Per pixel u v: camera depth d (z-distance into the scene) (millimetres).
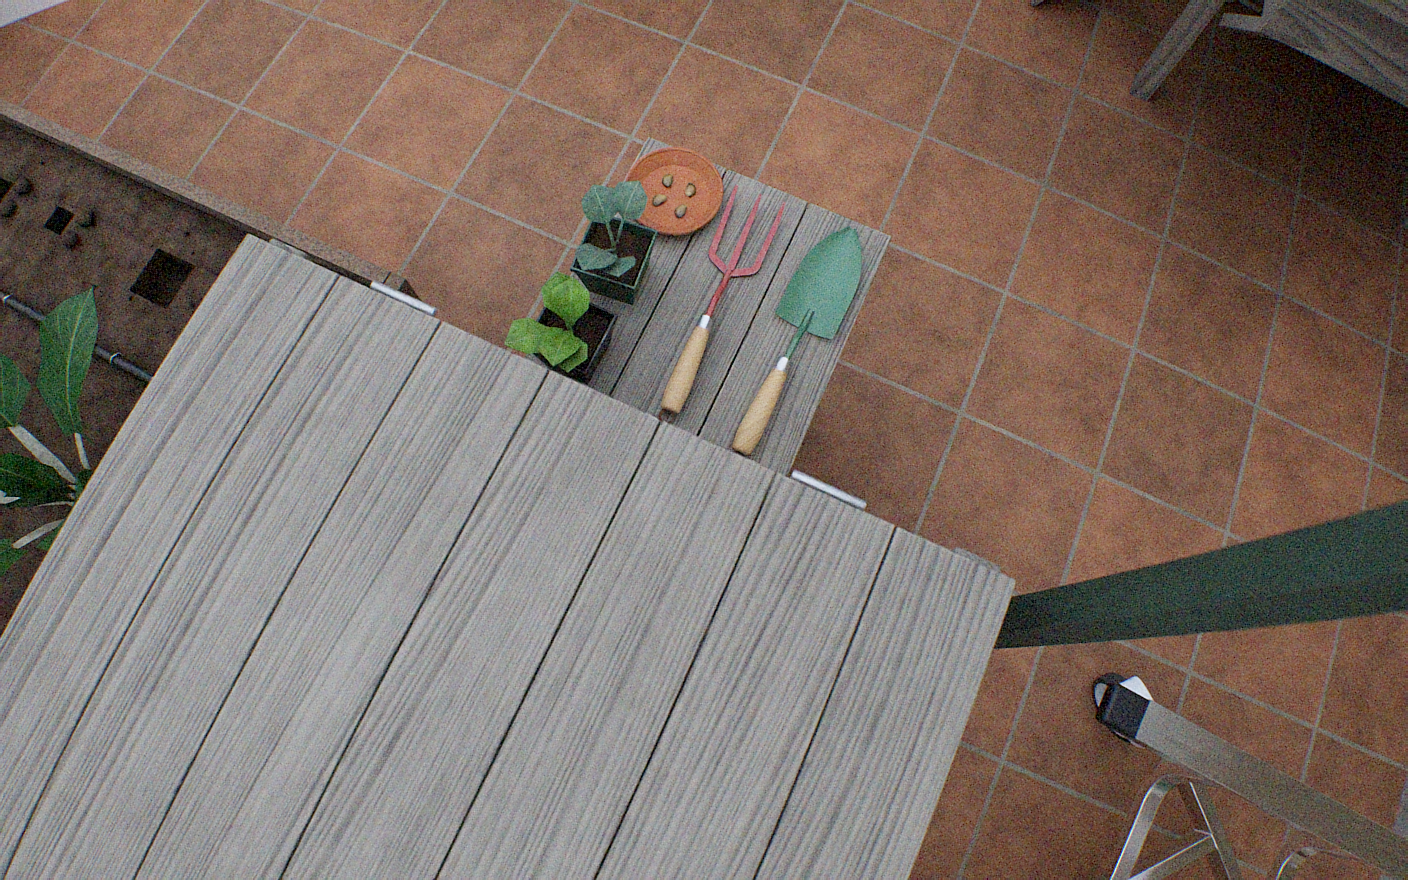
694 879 618
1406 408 1663
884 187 1791
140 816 618
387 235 1735
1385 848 855
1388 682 1489
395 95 1842
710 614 677
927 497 1588
